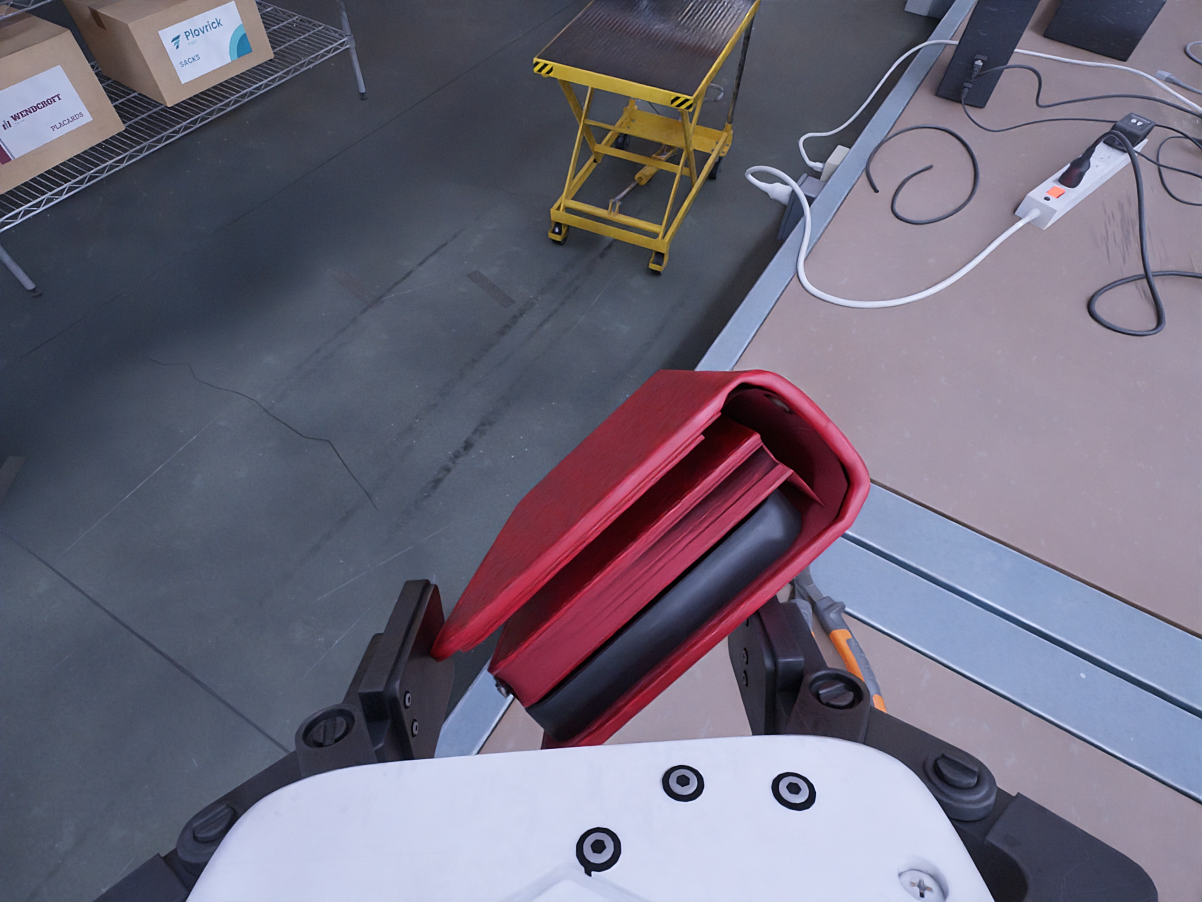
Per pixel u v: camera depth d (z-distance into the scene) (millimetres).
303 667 1458
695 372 190
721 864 78
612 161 2632
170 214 2328
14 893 1207
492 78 2967
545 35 3226
